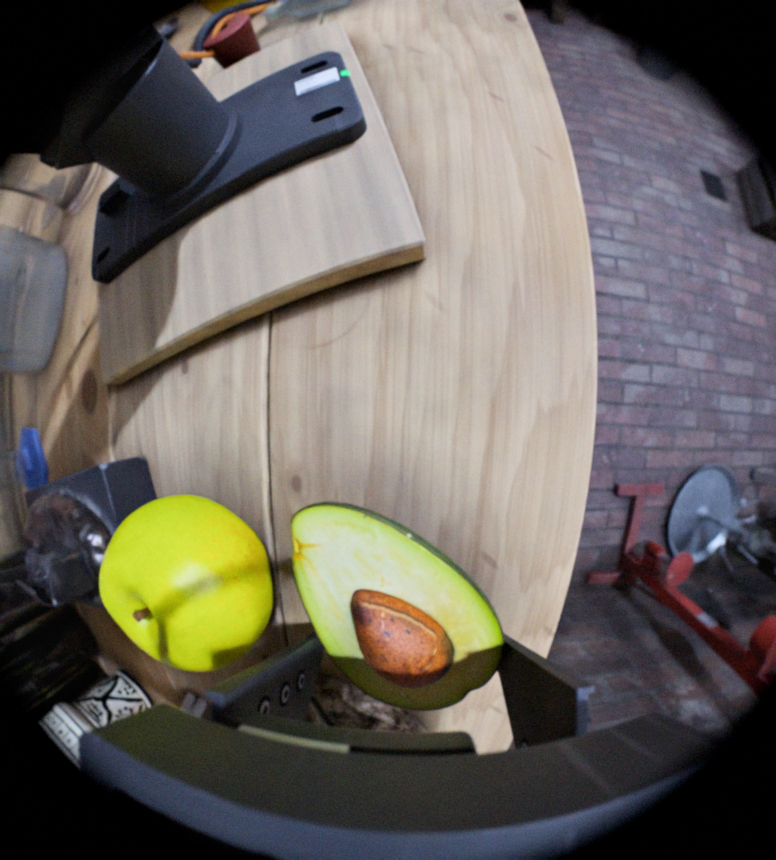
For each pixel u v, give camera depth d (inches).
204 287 4.63
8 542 7.37
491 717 5.09
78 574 4.12
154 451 5.87
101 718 5.25
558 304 4.27
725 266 27.78
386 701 3.96
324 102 3.58
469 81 3.97
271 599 4.55
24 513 8.24
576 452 4.42
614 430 34.26
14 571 3.97
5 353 7.47
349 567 3.80
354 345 4.89
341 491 5.14
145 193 4.08
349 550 3.77
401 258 4.33
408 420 4.84
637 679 18.71
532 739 2.14
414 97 4.22
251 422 5.32
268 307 4.87
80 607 7.79
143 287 4.91
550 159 3.96
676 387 31.91
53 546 4.41
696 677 15.84
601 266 32.51
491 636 3.55
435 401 4.75
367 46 4.17
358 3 3.97
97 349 6.08
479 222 4.35
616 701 17.13
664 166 27.79
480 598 3.53
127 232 4.48
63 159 2.04
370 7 3.95
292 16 4.29
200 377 5.46
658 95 24.99
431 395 4.75
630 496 34.41
